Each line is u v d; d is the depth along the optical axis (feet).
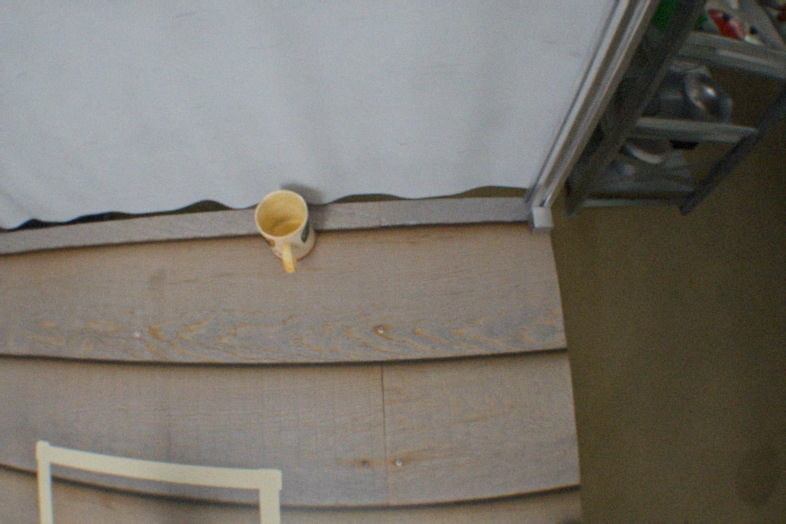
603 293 5.772
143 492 2.311
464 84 2.066
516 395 2.556
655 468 4.950
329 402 2.542
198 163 2.515
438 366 2.618
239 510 2.308
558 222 6.123
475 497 2.354
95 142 2.184
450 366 2.618
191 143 2.314
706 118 4.520
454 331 2.689
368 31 1.764
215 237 2.891
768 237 6.092
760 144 6.764
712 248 6.010
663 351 5.486
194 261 2.832
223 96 2.064
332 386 2.574
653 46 3.563
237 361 2.615
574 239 6.037
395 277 2.803
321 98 2.144
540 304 2.745
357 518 2.312
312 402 2.541
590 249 5.988
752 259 5.952
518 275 2.809
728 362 5.403
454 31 1.759
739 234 6.100
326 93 2.120
